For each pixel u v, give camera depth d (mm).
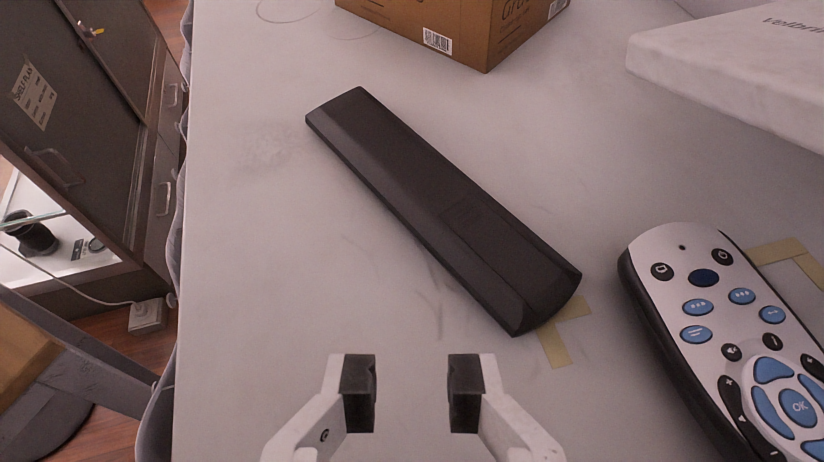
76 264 1278
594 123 296
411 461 188
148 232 1400
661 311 191
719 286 194
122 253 1235
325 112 288
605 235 245
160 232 1482
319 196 276
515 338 215
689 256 203
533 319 202
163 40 1968
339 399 125
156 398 221
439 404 200
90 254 1294
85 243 1318
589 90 315
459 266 221
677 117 294
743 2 315
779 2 238
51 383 318
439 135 300
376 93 330
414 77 338
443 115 311
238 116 326
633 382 200
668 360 185
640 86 314
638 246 209
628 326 215
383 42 367
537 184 269
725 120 289
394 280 238
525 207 260
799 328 183
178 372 218
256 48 376
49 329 676
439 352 214
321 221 265
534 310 202
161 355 1356
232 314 233
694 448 183
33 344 306
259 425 200
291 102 331
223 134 316
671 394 196
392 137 269
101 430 1240
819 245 232
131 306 1403
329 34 380
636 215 251
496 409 121
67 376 328
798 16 215
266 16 404
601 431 189
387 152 262
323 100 330
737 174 263
